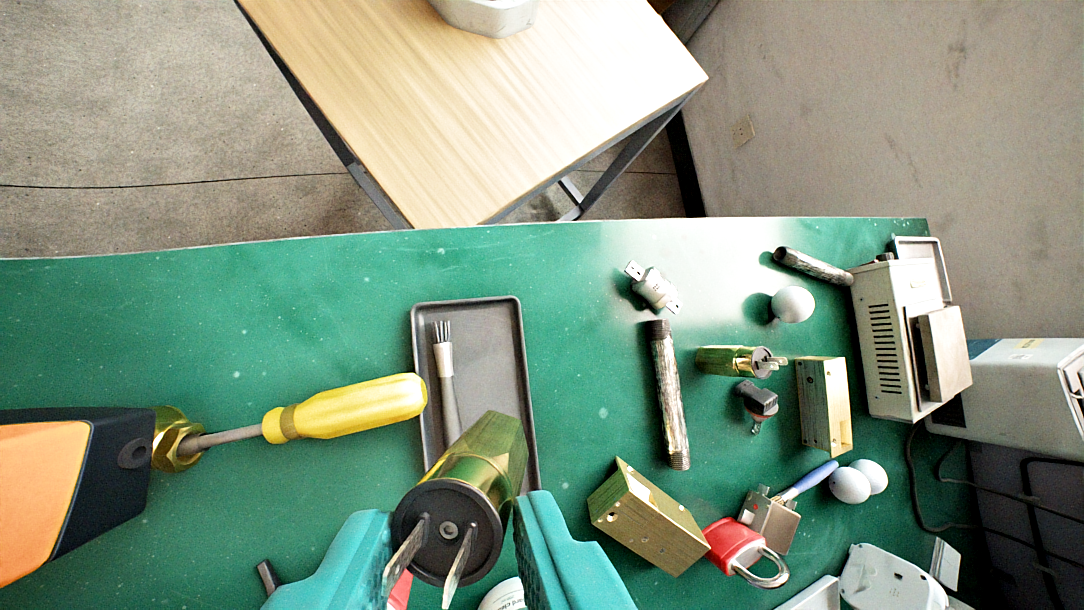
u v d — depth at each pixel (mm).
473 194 350
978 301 511
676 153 1328
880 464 365
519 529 67
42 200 685
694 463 277
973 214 505
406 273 227
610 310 273
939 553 380
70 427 101
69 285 160
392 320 220
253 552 171
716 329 305
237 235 829
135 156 761
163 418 156
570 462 244
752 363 230
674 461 253
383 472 204
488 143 364
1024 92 432
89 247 702
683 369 287
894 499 368
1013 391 308
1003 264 474
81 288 161
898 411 321
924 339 306
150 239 752
